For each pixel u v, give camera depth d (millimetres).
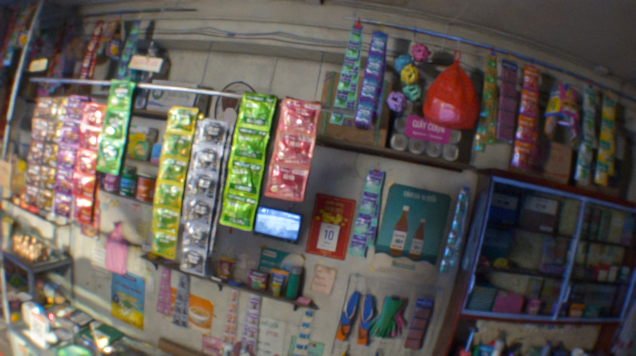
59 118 1129
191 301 2461
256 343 2373
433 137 2012
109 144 1063
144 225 2523
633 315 1516
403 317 2239
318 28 2087
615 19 1101
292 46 2110
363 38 2046
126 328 2565
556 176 1866
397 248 2251
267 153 1017
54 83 2184
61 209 1112
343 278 2302
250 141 987
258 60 2400
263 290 2317
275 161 975
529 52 1805
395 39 2018
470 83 1692
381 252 2267
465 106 1667
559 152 1863
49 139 1133
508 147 2144
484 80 1935
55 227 2693
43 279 2736
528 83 1694
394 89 2263
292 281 2254
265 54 2367
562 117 1735
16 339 1189
